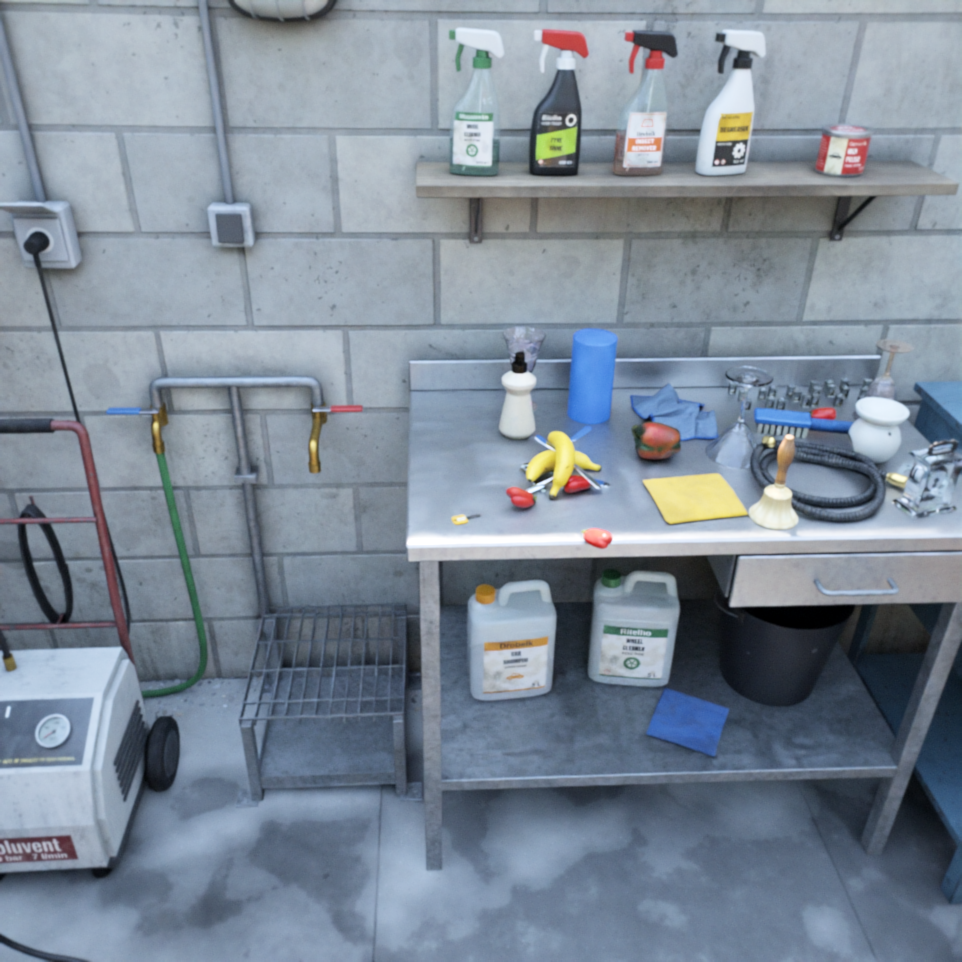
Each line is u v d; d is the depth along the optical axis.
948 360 2.088
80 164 1.764
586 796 2.150
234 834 2.050
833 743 1.937
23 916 1.882
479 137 1.652
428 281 1.920
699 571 2.367
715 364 2.012
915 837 2.073
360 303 1.937
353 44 1.682
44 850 1.846
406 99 1.736
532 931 1.863
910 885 1.970
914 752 1.862
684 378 2.026
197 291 1.906
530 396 1.795
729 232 1.906
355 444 2.117
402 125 1.759
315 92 1.721
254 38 1.669
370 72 1.708
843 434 1.857
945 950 1.849
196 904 1.905
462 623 2.249
